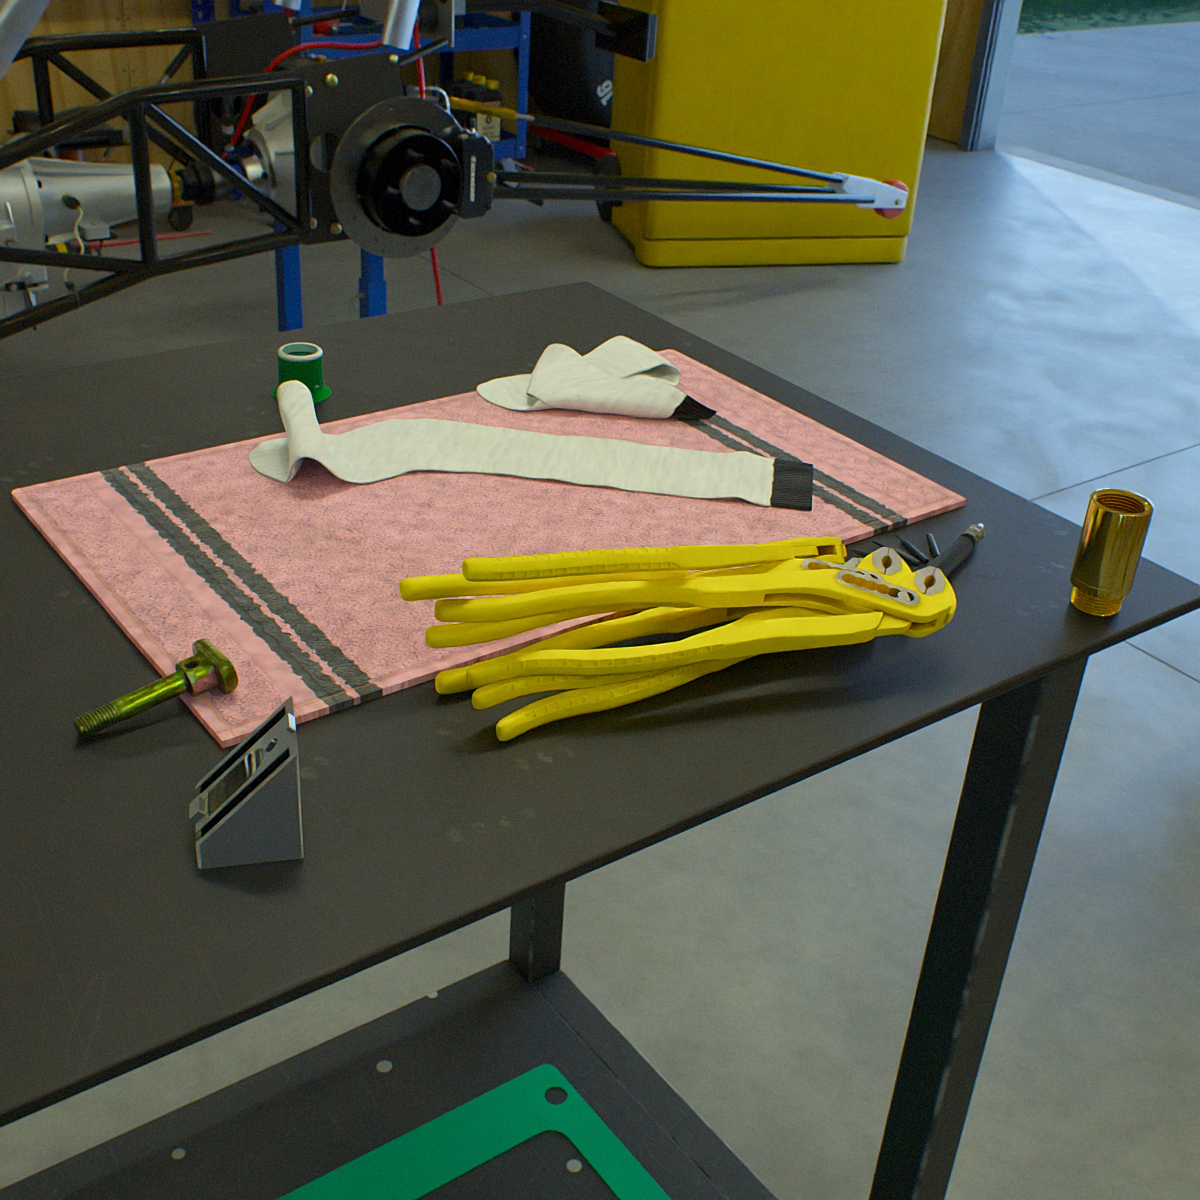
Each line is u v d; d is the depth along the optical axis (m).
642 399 0.964
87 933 0.537
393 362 1.041
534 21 4.883
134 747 0.635
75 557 0.765
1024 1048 1.728
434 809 0.611
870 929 1.889
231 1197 1.233
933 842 2.050
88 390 0.965
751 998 1.771
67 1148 1.526
